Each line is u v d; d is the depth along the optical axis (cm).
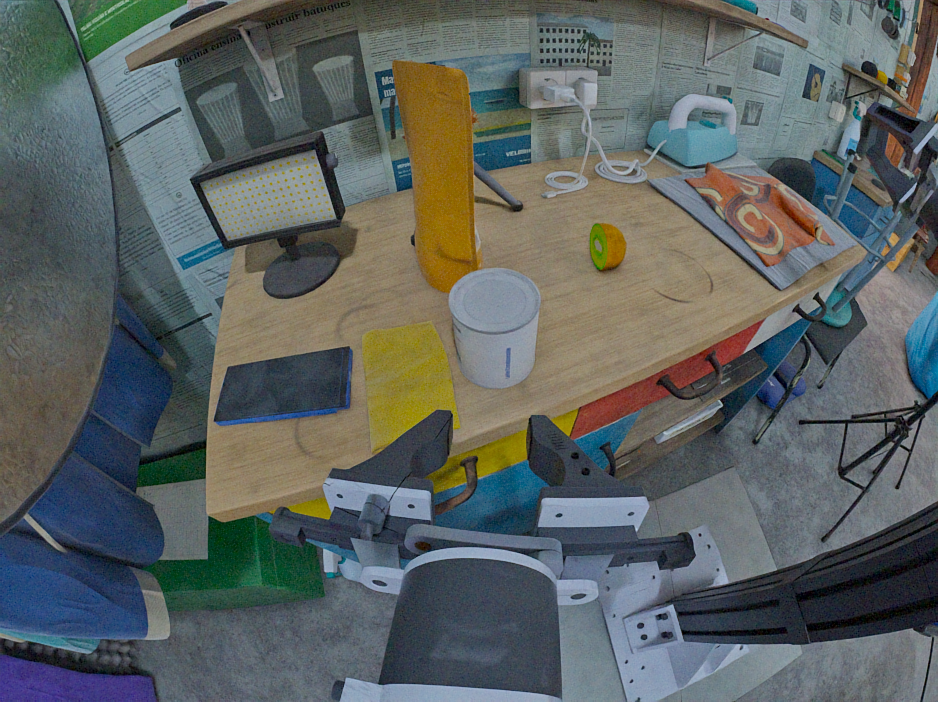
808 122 73.7
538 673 7.3
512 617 8.6
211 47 31.3
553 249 46.2
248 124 41.9
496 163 61.9
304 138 33.5
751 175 60.6
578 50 48.9
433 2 38.0
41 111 15.9
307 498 29.8
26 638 12.8
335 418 32.8
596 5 42.7
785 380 108.5
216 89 36.0
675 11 44.6
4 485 10.8
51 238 20.4
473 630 8.1
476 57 46.4
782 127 73.0
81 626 16.0
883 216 75.6
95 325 26.9
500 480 48.7
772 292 39.2
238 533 67.1
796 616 16.6
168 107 34.3
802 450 97.5
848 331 77.0
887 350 116.8
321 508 37.1
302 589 75.4
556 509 12.7
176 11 24.9
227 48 32.5
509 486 52.3
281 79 39.3
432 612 8.8
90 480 29.2
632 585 46.0
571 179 58.8
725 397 100.5
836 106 67.9
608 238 38.9
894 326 125.8
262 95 39.8
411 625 8.7
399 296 42.5
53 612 13.5
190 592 57.1
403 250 48.2
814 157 85.7
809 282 40.1
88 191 26.5
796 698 45.4
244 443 31.4
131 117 32.0
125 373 43.3
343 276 45.9
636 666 37.5
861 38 47.7
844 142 79.2
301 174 35.9
